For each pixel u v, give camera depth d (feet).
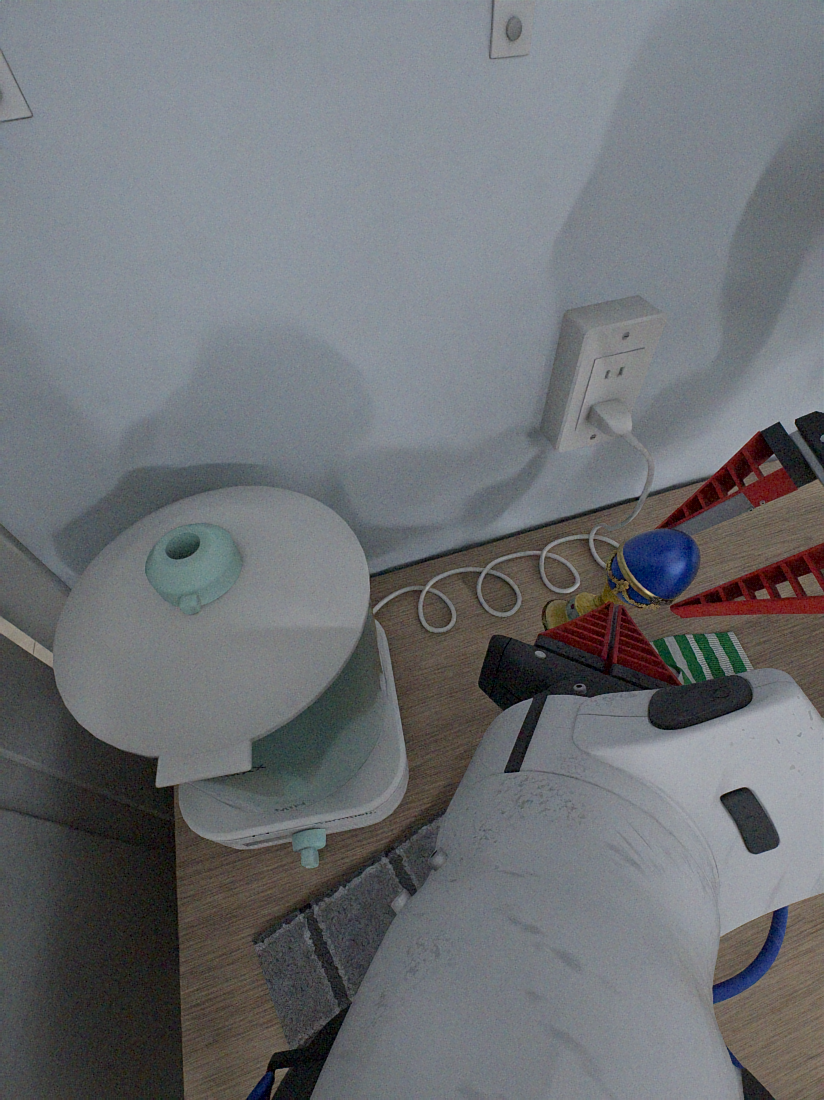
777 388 1.737
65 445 1.082
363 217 0.927
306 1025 1.051
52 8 0.629
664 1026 0.307
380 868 1.222
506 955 0.330
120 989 1.494
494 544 1.847
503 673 0.834
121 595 0.780
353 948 1.125
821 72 0.980
